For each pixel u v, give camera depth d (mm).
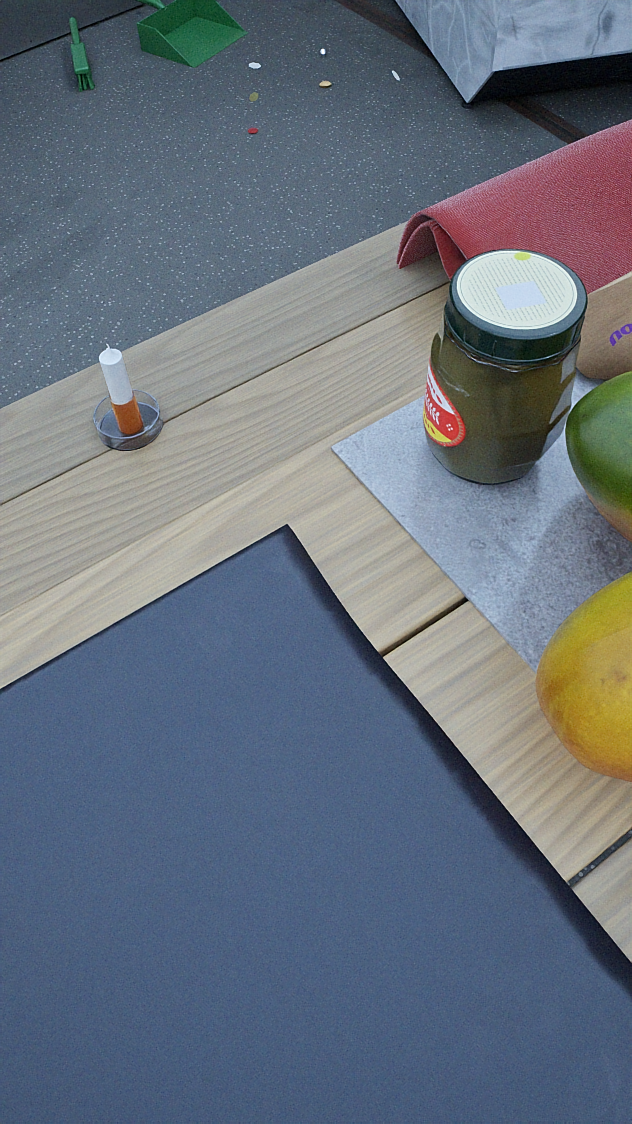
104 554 770
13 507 803
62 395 883
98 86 2149
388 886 318
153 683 363
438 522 410
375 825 331
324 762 346
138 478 817
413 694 362
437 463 431
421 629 389
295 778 343
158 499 802
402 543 407
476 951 304
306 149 1946
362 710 359
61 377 1556
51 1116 279
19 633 387
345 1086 282
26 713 351
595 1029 288
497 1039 288
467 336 346
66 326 1634
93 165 1943
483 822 330
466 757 347
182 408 866
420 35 2184
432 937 308
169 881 322
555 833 329
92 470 825
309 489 427
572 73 1920
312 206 1821
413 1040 289
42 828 336
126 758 350
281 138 1976
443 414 386
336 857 325
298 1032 292
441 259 900
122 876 324
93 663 361
